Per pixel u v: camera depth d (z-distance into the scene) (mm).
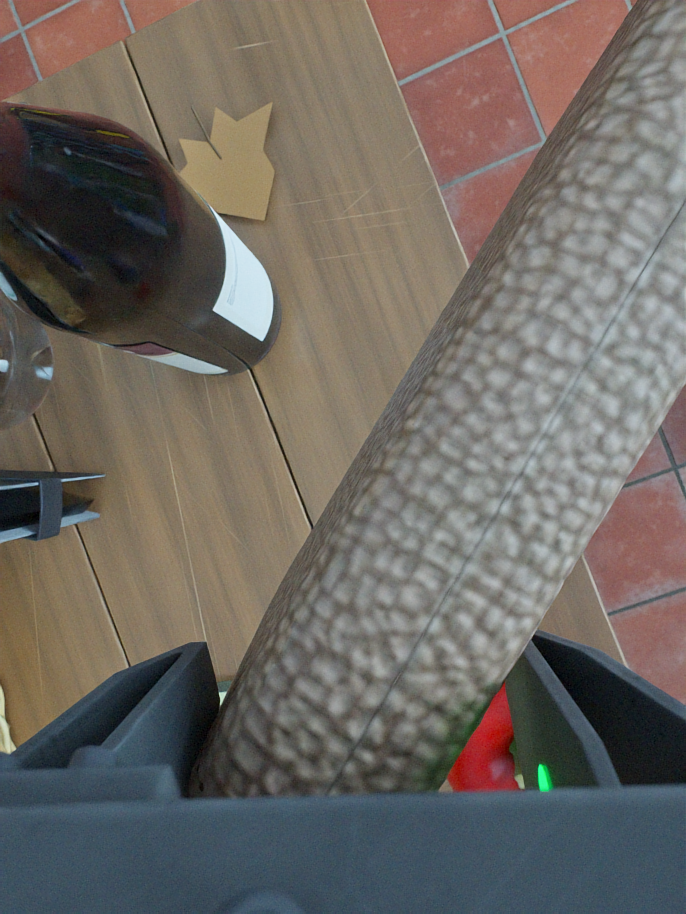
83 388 385
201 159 368
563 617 352
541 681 81
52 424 388
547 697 78
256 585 375
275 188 365
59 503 328
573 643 93
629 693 84
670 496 1049
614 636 349
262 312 317
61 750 88
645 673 1064
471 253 1078
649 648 1062
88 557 390
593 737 65
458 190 1077
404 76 1083
